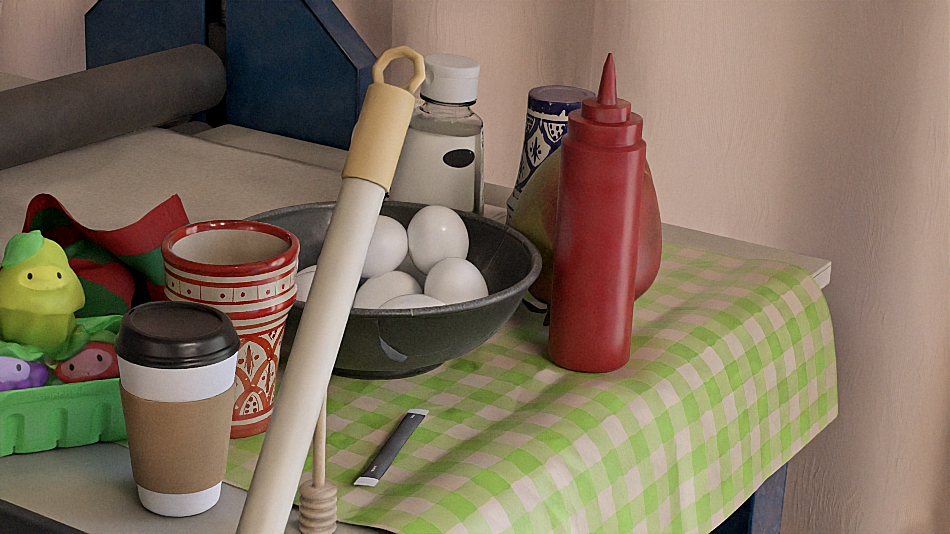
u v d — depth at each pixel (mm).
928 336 1527
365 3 1827
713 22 1573
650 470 1114
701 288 1323
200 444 933
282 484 831
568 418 1078
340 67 1618
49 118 1482
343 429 1065
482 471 1004
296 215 1238
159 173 1532
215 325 937
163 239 1025
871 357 1558
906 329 1530
